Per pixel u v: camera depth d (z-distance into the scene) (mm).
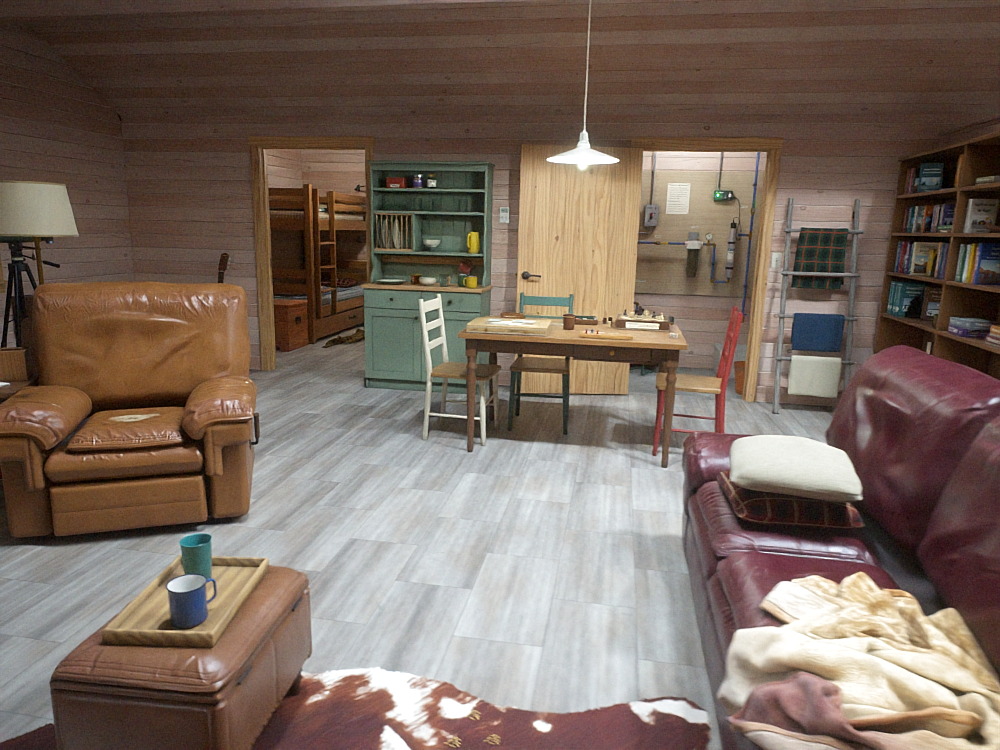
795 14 4259
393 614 2395
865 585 1615
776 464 2050
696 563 2356
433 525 3116
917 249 4611
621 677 2088
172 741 1470
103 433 2824
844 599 1586
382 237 5612
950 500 1732
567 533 3069
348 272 9651
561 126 5411
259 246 6042
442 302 5424
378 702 1946
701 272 6690
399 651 2188
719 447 2609
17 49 4992
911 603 1628
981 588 1480
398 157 5686
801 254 5171
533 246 5376
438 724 1866
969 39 4295
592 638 2283
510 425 4587
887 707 1214
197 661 1479
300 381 5886
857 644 1344
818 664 1312
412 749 1775
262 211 5993
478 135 5537
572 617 2404
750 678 1437
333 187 9443
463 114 5511
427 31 4718
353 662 2127
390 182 5563
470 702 1956
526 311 5480
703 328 6812
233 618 1631
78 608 2383
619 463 4011
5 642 2183
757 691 1348
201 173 6018
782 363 5476
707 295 6724
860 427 2385
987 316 4052
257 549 2846
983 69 4508
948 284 4015
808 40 4438
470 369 4022
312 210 7609
